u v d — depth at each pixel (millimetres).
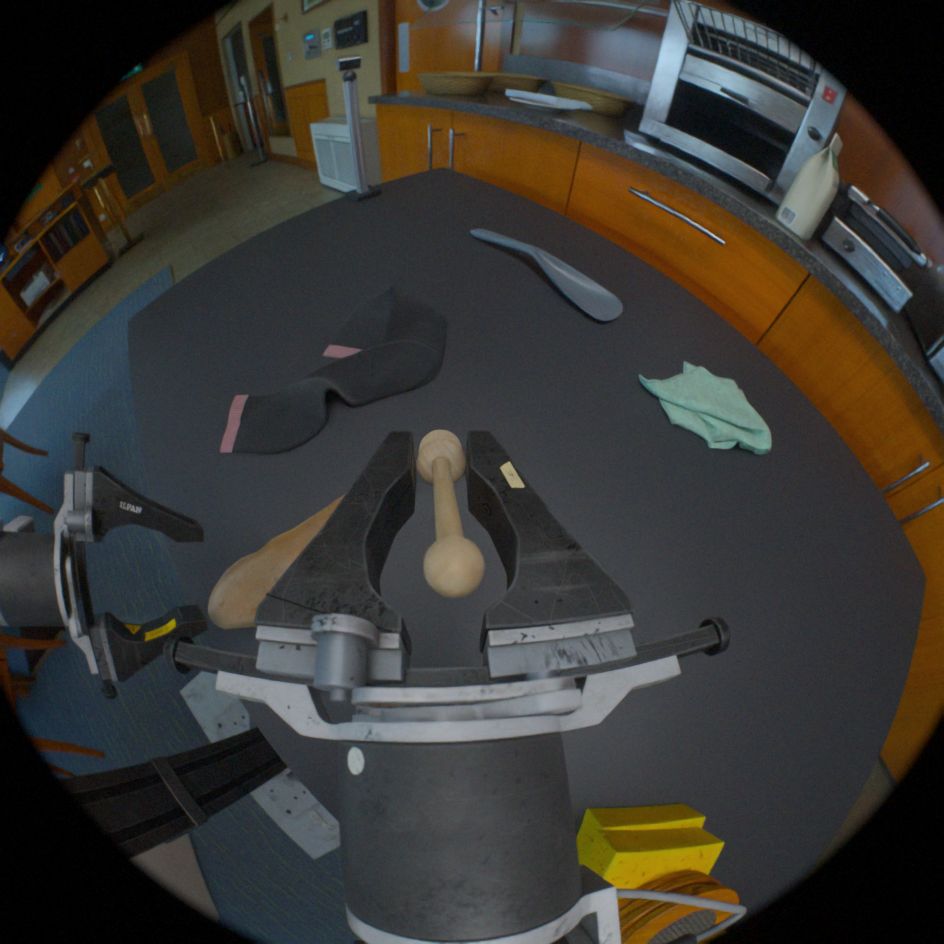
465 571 65
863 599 272
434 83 606
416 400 358
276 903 391
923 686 321
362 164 527
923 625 342
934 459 274
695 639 89
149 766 118
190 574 261
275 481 310
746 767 199
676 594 283
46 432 1072
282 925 330
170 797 111
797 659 247
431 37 898
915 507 340
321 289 438
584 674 83
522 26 644
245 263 480
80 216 1236
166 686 717
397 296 395
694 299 487
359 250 486
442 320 398
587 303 440
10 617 57
